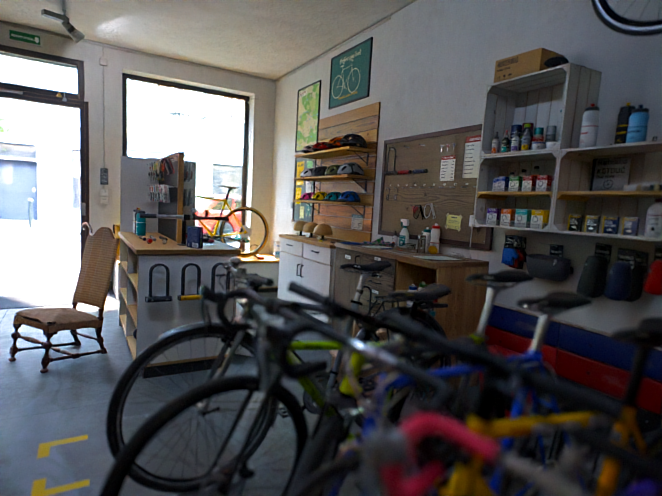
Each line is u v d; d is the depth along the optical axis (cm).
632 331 110.9
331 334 106.5
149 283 287.1
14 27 498.0
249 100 652.8
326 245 420.1
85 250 354.9
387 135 414.5
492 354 89.4
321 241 444.7
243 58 557.9
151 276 282.3
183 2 411.0
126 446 121.3
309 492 91.3
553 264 255.3
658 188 201.0
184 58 573.3
